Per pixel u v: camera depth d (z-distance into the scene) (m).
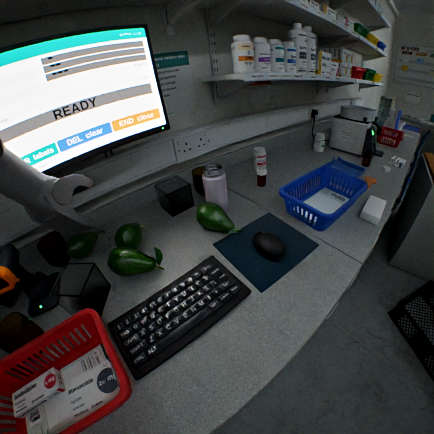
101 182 0.536
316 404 0.733
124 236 0.460
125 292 0.405
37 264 0.482
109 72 0.352
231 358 0.286
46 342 0.247
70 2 0.263
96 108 0.365
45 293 0.366
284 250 0.429
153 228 0.580
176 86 0.588
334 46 0.951
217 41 0.589
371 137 0.789
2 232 0.385
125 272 0.407
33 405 0.185
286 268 0.421
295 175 0.762
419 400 0.586
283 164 0.852
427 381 0.642
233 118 0.750
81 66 0.310
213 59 0.606
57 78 0.289
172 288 0.386
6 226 0.389
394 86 2.074
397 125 1.155
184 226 0.575
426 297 1.014
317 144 0.935
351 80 0.884
